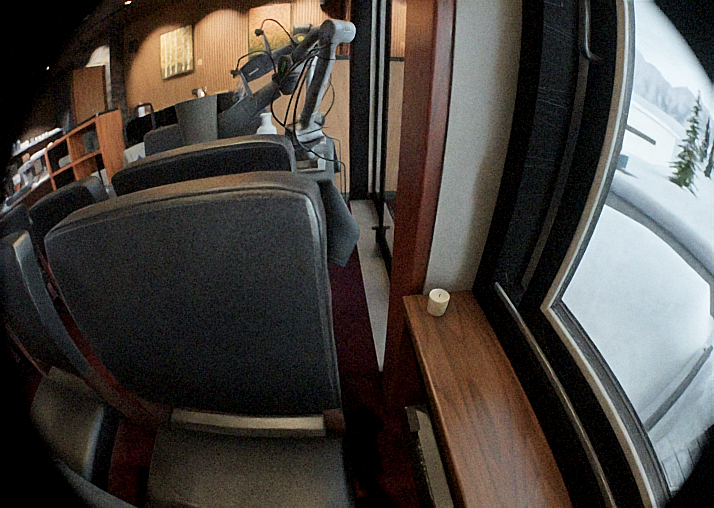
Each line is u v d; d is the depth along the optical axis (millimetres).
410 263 509
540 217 408
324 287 278
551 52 243
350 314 1345
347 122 2008
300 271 262
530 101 299
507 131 362
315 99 669
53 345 271
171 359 288
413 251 486
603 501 151
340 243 839
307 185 253
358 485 696
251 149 427
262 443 418
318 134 795
